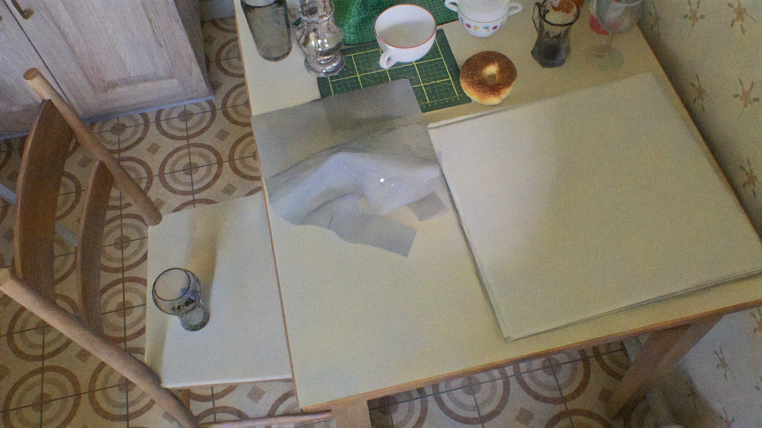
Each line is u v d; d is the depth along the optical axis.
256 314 1.324
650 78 1.194
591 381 1.706
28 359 1.777
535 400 1.686
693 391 1.458
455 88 1.215
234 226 1.426
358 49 1.269
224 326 1.314
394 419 1.672
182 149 2.105
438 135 1.145
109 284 1.879
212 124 2.151
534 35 1.279
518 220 1.058
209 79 2.152
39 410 1.708
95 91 1.990
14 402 1.720
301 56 1.268
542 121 1.153
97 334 1.072
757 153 1.077
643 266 1.012
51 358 1.776
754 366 1.211
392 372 0.961
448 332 0.988
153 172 2.065
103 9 1.769
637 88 1.184
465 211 1.069
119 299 1.856
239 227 1.424
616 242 1.034
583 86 1.213
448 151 1.127
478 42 1.274
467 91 1.193
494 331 0.987
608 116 1.155
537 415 1.667
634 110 1.160
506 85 1.190
